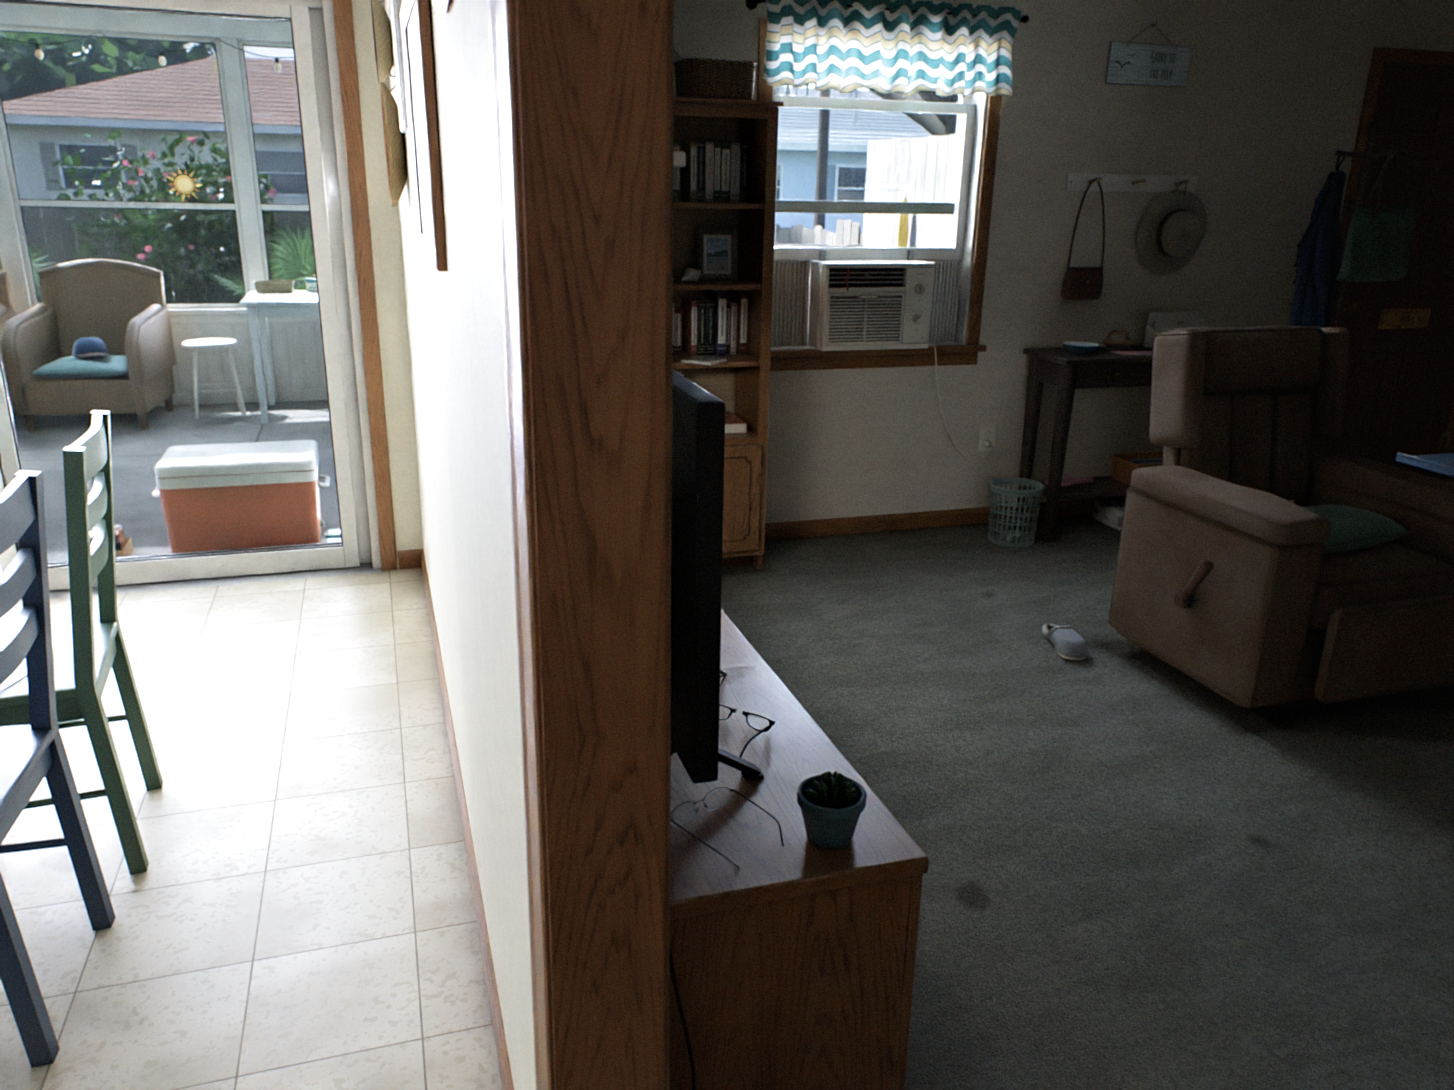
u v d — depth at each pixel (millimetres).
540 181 886
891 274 4508
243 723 3076
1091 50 4534
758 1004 1559
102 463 2300
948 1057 1947
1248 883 2458
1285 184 5016
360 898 2341
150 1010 2020
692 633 1521
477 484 1553
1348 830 2673
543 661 1016
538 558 983
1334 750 3057
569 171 891
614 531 997
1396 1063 1961
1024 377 4912
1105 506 5076
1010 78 4383
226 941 2204
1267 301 5184
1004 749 3020
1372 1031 2034
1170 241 4778
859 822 1639
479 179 1202
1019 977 2148
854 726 3130
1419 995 2128
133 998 2049
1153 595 3461
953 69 4309
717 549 1482
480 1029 1988
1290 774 2925
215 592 4033
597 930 1125
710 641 1522
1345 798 2815
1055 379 4702
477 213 1252
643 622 1034
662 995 1176
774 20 4041
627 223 917
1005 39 4318
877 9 4132
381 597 4018
